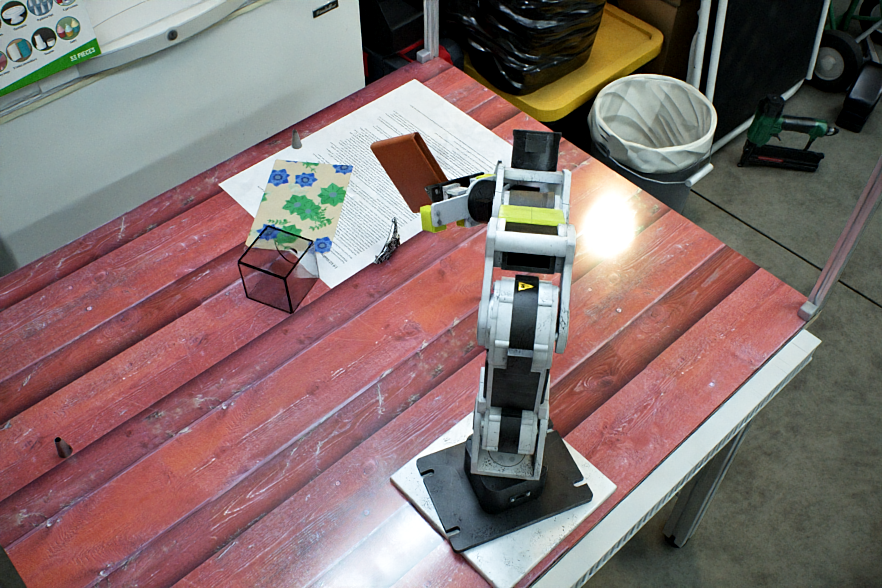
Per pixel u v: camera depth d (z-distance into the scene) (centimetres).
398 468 107.3
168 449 108.7
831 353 214.6
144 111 163.1
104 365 116.9
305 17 177.7
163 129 168.6
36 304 123.6
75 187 161.9
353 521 102.7
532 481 98.4
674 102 227.5
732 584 176.9
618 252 130.9
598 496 103.8
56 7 136.9
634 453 108.8
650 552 181.1
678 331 121.3
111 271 127.7
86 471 106.7
